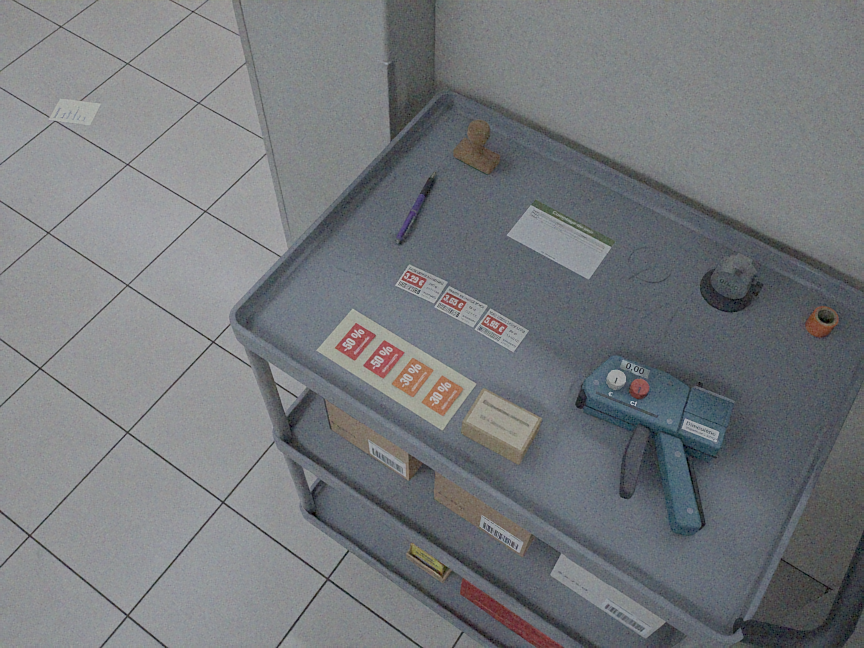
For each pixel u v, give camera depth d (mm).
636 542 922
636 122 1166
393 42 1181
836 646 779
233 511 1878
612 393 970
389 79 1222
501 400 972
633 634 1214
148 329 2122
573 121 1236
